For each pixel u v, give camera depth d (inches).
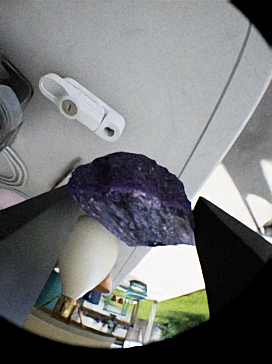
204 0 3.78
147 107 6.32
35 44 6.08
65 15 5.14
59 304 9.63
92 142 8.34
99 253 11.06
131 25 4.80
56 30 5.54
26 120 8.87
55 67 6.46
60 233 2.06
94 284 10.74
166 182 2.34
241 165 37.48
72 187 2.13
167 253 78.26
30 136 9.59
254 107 5.07
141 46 5.10
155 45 4.96
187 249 70.10
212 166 6.98
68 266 10.67
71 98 5.92
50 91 6.37
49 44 5.93
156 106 6.18
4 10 5.49
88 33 5.32
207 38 4.37
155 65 5.33
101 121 6.52
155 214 2.11
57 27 5.46
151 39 4.88
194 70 5.03
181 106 5.88
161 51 5.01
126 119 6.93
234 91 4.97
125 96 6.33
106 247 11.48
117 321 133.76
